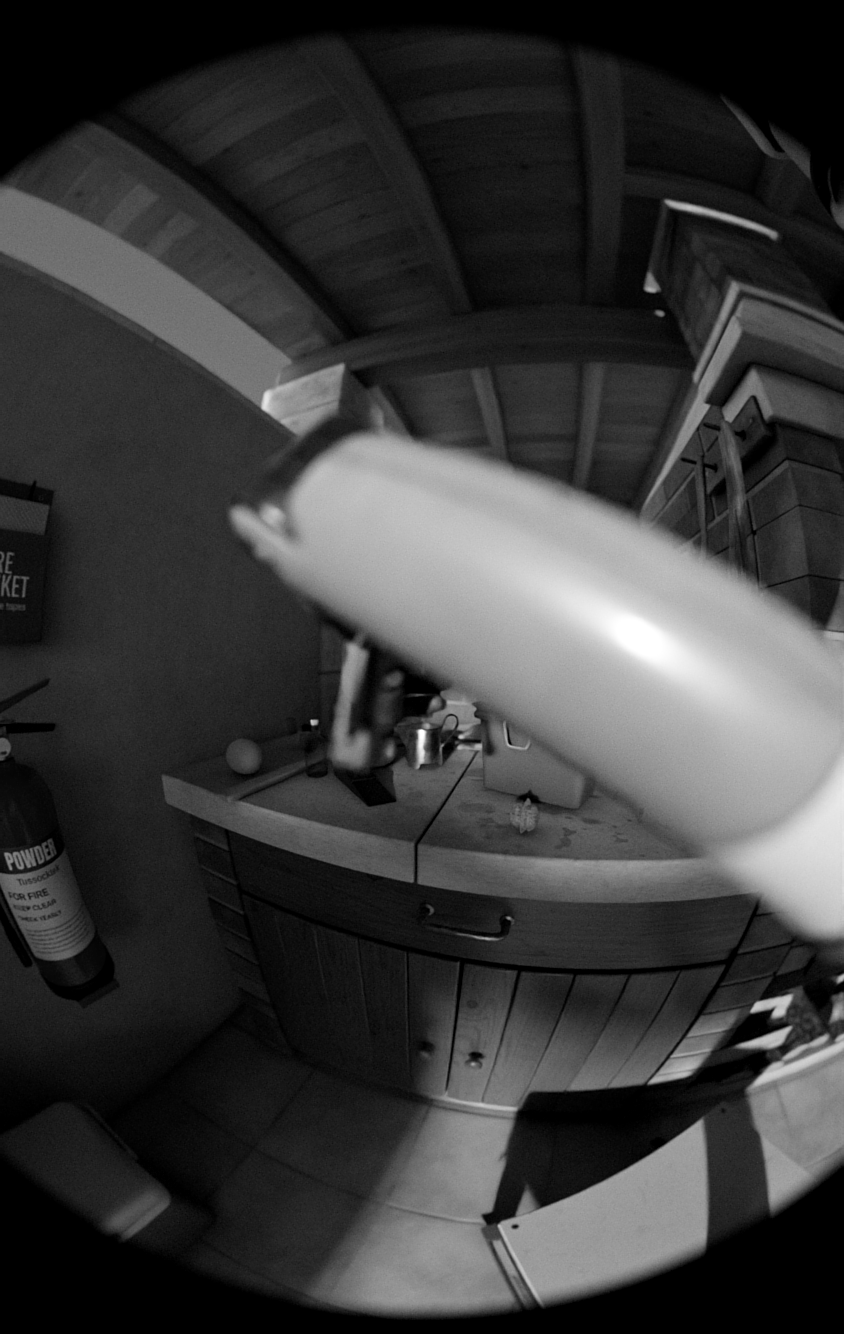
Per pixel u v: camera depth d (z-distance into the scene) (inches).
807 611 10.85
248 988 22.82
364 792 20.69
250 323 44.34
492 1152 12.05
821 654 2.01
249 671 37.19
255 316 42.74
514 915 15.63
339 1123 15.29
